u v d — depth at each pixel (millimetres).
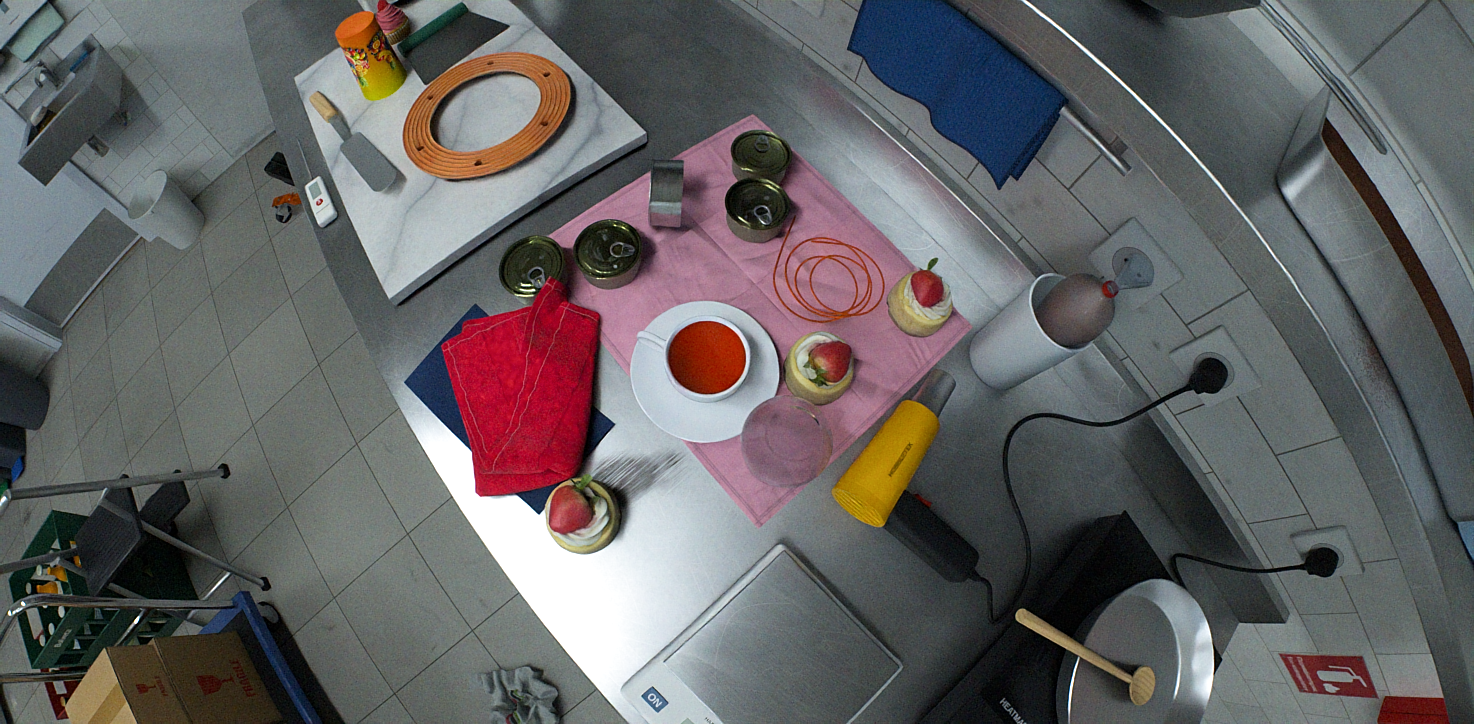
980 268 669
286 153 637
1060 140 479
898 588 560
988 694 474
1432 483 157
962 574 533
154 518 958
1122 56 200
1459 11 108
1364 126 175
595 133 668
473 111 662
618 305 620
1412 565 157
